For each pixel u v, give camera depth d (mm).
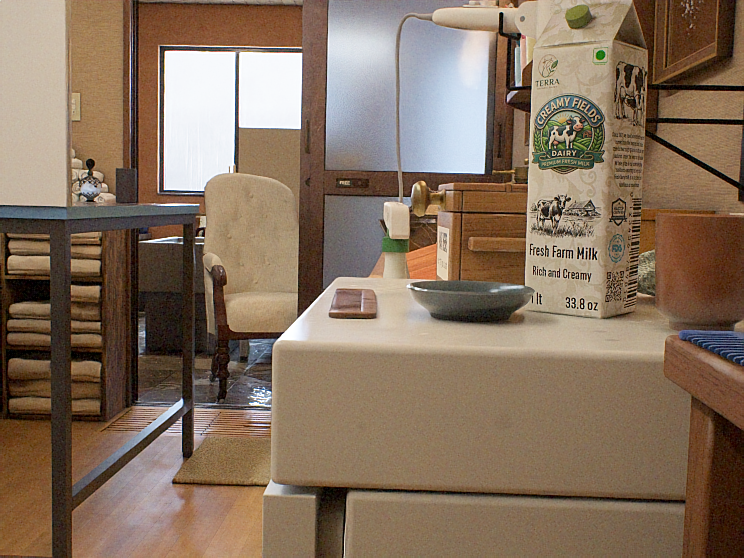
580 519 538
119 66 3779
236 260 4449
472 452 537
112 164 3817
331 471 542
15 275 3599
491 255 790
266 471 3005
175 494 2781
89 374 3600
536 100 698
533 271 710
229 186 4506
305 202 3864
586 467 535
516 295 635
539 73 695
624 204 683
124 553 2315
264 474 2971
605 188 667
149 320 5349
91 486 2222
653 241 1223
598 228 672
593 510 537
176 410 2977
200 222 7195
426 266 1410
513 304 639
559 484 537
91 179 2814
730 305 600
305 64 3812
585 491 537
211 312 4169
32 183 1991
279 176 4986
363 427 539
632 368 529
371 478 541
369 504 543
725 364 385
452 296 630
